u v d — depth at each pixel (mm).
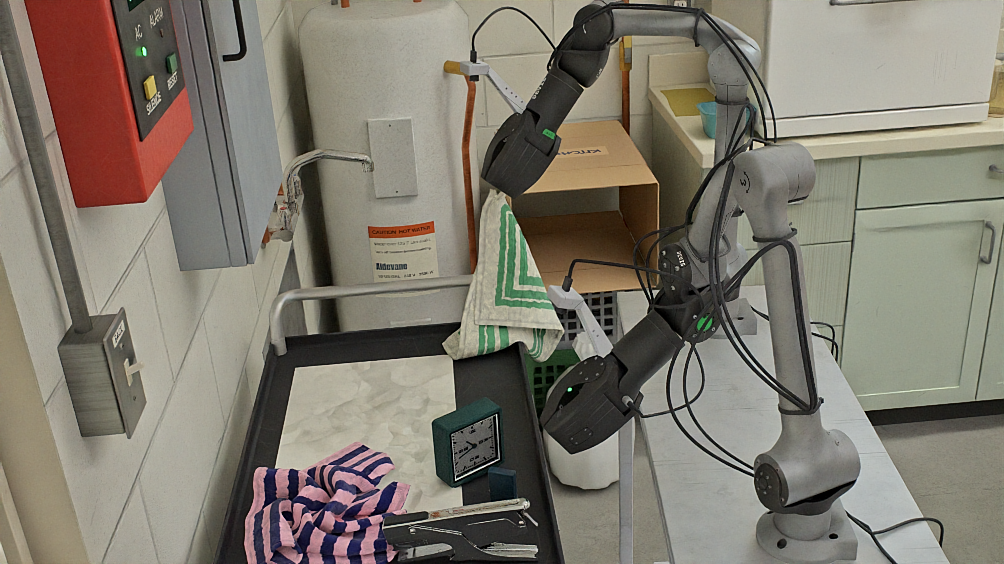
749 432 1481
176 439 1364
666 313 1386
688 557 1252
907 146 2477
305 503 1376
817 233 2598
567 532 2624
